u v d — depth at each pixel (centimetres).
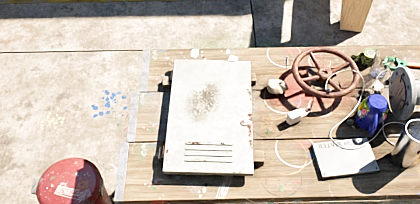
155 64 182.4
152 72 179.8
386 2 319.2
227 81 170.5
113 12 313.6
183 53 186.0
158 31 302.1
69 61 285.8
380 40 296.6
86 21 308.1
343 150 156.1
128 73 279.7
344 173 150.7
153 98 171.9
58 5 318.1
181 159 150.2
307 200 149.4
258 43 295.1
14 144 248.7
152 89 174.6
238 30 302.6
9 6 317.5
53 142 249.4
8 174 237.5
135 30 302.7
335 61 183.2
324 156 154.7
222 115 161.0
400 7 316.0
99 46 293.8
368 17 309.9
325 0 320.6
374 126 154.0
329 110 168.4
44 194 184.2
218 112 161.8
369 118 156.8
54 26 305.2
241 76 172.0
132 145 159.4
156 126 164.2
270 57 184.6
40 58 287.4
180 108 162.9
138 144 159.7
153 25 305.6
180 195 147.8
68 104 265.3
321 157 154.4
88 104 265.3
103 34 300.5
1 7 316.9
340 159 153.9
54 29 303.5
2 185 233.7
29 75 278.9
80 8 316.1
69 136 251.8
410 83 150.7
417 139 150.2
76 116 260.1
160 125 164.4
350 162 153.2
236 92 167.3
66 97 268.4
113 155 244.4
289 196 147.5
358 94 172.9
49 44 295.0
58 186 185.1
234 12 313.3
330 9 314.9
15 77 277.9
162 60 183.7
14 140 250.3
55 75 278.8
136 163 155.1
